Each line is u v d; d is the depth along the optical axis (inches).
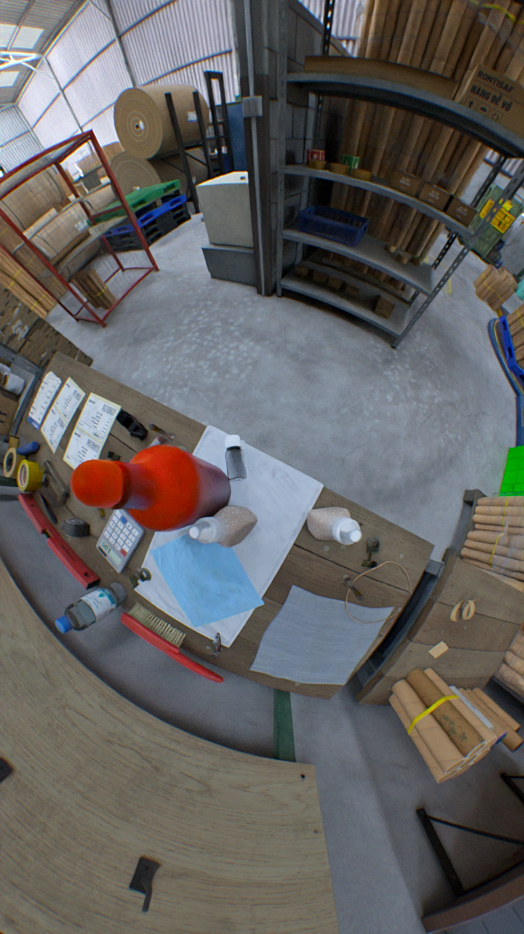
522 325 39.86
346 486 48.17
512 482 42.26
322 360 52.72
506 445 48.73
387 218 29.54
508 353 51.15
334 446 49.48
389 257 31.98
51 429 18.39
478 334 55.86
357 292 47.34
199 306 56.65
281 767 5.02
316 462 49.04
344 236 30.29
